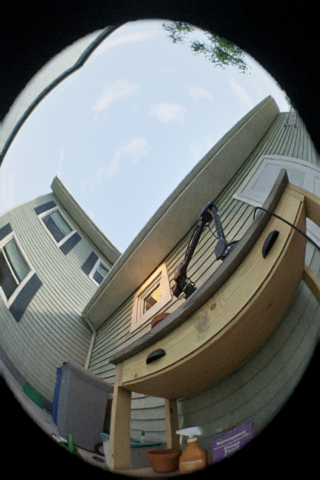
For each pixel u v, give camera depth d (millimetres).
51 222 4575
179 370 344
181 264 926
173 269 1816
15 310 1131
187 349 339
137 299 2174
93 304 2612
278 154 835
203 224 885
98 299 2518
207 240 1541
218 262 1184
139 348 487
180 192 1948
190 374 369
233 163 1671
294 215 189
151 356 394
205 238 1602
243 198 1274
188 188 1852
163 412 575
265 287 238
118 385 425
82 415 472
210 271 1215
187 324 406
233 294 322
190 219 2013
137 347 484
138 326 1621
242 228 1107
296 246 202
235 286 330
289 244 198
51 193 4094
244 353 377
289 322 298
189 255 888
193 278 1377
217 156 1656
